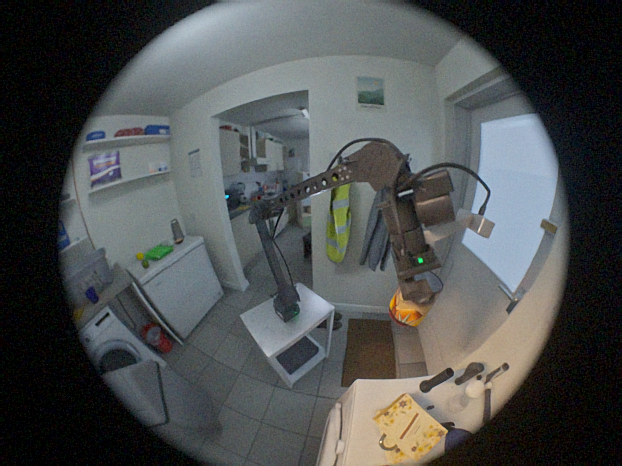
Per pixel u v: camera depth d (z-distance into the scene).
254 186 3.203
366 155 0.199
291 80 0.766
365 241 1.101
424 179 0.160
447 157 0.733
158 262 0.915
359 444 0.156
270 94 0.838
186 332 1.064
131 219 0.896
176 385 0.415
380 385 0.319
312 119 0.888
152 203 1.131
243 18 0.215
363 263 1.204
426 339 0.997
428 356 0.869
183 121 1.014
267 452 0.330
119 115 0.434
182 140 1.113
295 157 4.037
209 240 1.593
